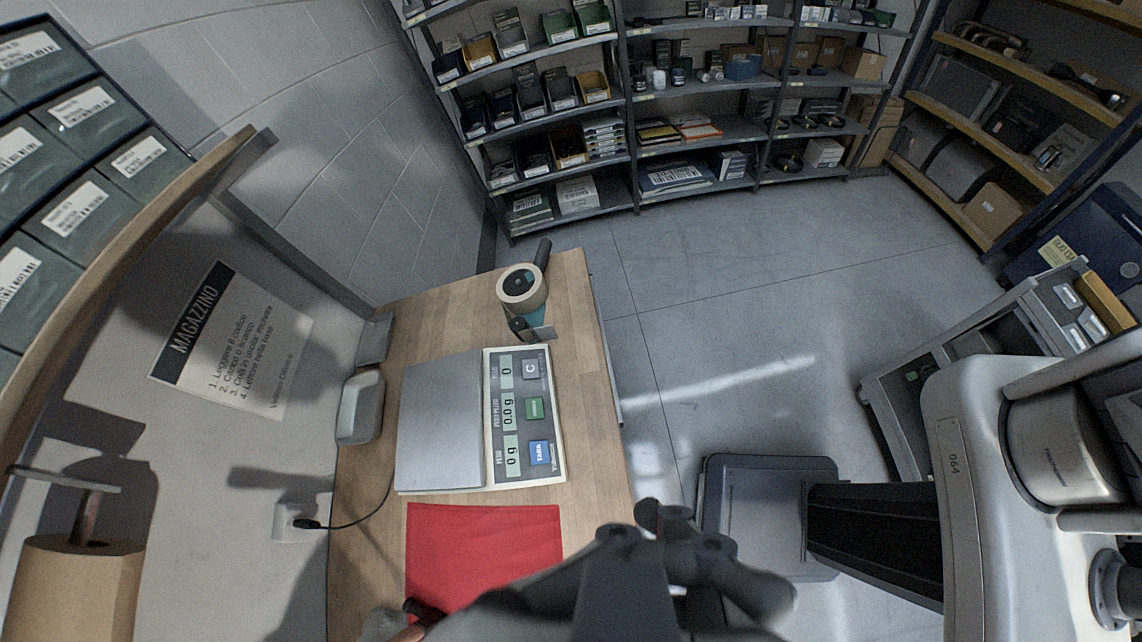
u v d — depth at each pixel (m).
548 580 0.060
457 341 0.615
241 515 0.286
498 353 0.500
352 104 0.747
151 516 0.158
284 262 0.487
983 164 0.939
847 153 1.711
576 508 0.397
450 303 0.682
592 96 1.252
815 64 1.166
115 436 0.145
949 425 0.188
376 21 0.841
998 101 0.700
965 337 0.518
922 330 1.064
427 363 0.494
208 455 0.267
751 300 1.445
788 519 0.726
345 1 0.640
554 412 0.455
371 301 0.799
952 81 0.887
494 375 0.476
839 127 1.362
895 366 0.766
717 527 0.790
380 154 0.907
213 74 0.286
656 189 1.819
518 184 1.651
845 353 1.159
